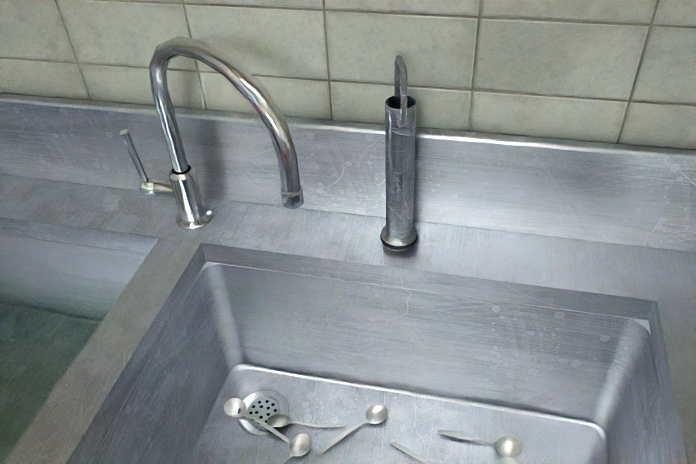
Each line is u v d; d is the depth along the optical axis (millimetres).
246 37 858
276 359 1117
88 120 989
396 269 900
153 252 945
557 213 904
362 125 893
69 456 692
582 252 906
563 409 1026
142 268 919
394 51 823
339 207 990
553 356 947
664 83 771
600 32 748
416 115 878
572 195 878
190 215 974
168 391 909
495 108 844
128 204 1039
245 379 1125
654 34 736
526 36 771
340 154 922
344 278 937
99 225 1000
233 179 1002
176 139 896
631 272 871
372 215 986
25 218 1022
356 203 977
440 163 892
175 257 934
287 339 1070
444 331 965
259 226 981
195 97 944
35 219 1019
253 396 1095
